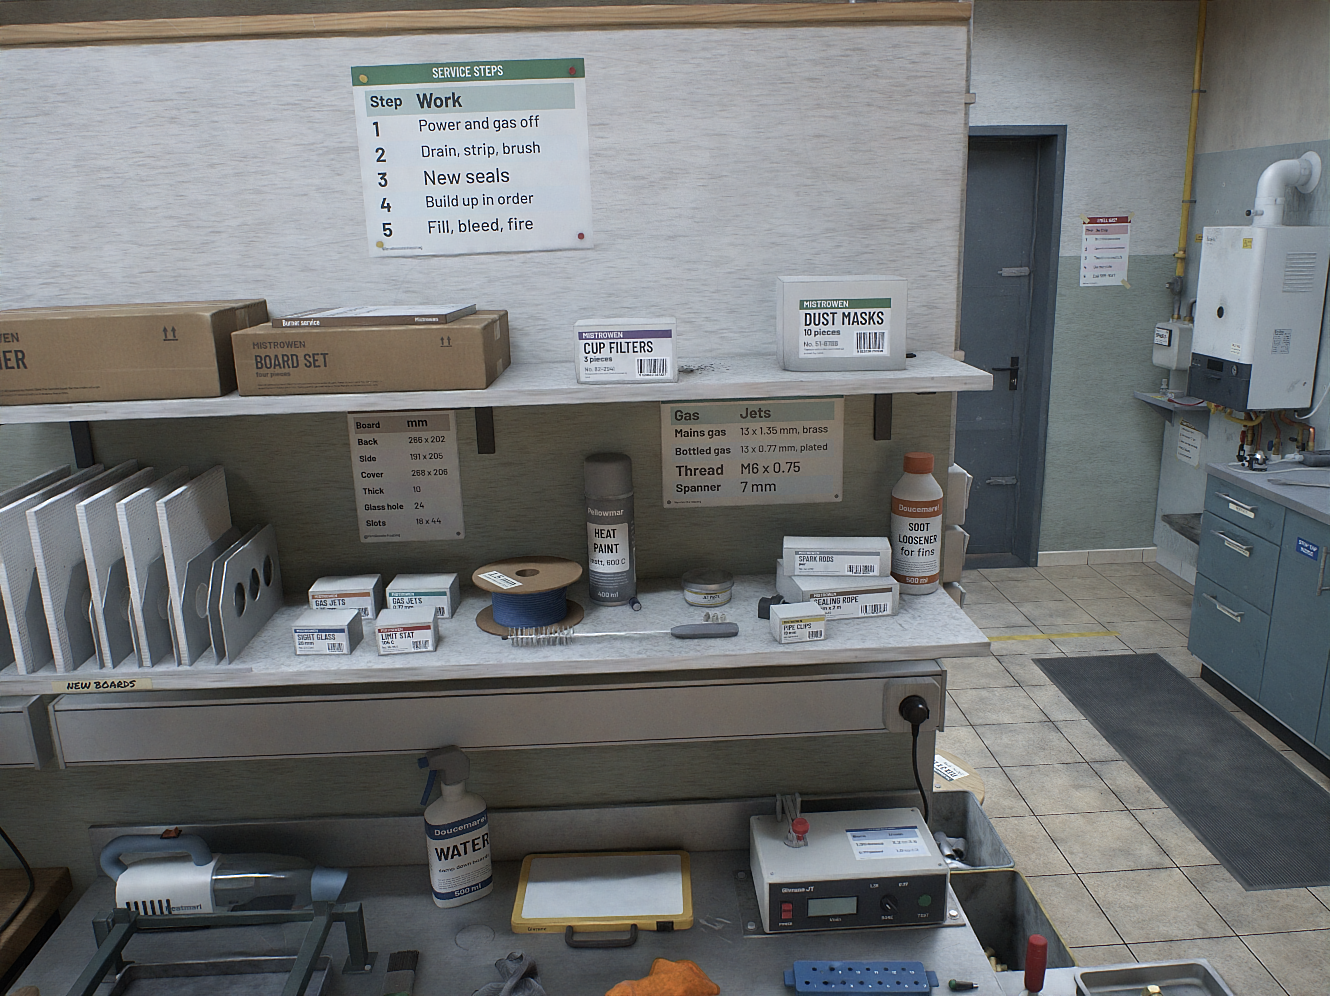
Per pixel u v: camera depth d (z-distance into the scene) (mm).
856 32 1329
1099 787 3318
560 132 1342
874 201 1385
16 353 1160
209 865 1442
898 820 1507
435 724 1511
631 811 1584
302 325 1205
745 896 1491
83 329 1159
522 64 1317
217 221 1353
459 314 1255
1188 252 4956
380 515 1463
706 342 1424
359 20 1289
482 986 1330
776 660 1243
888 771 1611
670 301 1408
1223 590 3776
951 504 1511
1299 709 3353
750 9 1307
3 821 1566
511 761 1577
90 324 1158
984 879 2221
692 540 1498
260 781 1567
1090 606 4854
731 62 1331
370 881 1552
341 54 1307
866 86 1347
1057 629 4597
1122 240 5003
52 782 1552
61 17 4520
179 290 1374
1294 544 3355
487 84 1321
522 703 1509
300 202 1352
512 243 1375
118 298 1373
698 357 1429
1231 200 4582
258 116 1322
